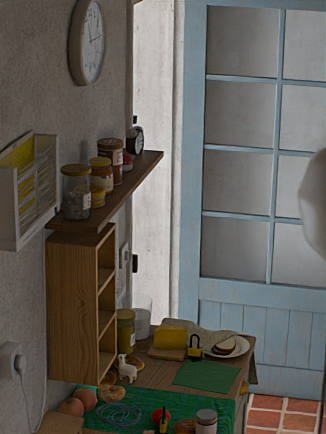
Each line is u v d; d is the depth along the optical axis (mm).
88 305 2896
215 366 3460
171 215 4766
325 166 916
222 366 3460
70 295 2900
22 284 2743
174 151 4650
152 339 3653
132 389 3303
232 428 3210
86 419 3118
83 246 2833
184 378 3378
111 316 3080
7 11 2435
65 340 2958
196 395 3270
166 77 4524
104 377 3342
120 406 3188
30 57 2633
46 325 2975
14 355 2595
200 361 3493
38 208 2671
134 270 3894
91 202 2933
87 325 2921
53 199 2719
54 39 2795
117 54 3448
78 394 3132
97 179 3026
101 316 3078
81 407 3078
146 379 3371
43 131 2781
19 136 2605
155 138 4651
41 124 2760
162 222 4790
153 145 4666
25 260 2749
